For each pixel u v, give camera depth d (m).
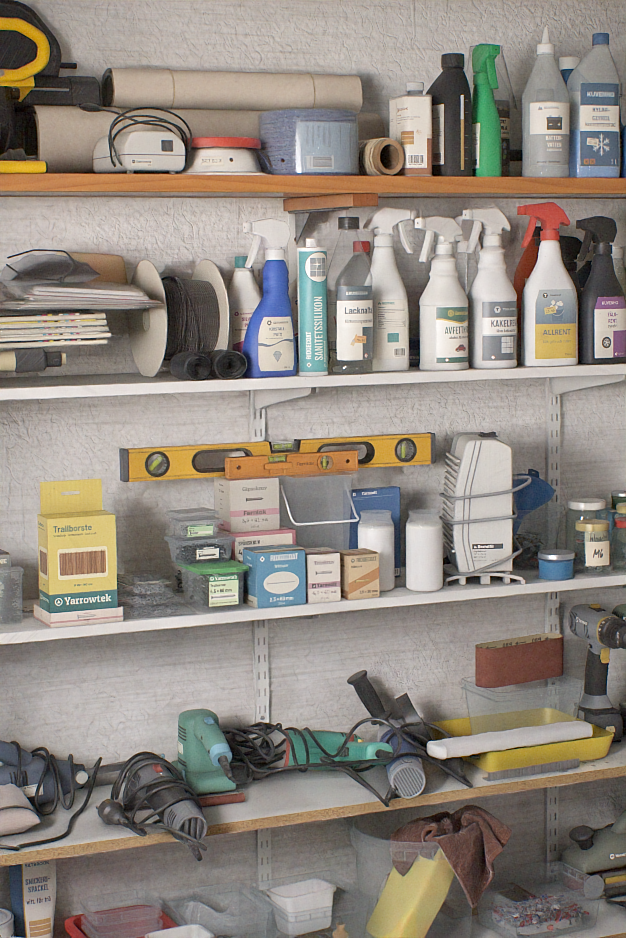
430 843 3.282
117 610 2.976
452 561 3.347
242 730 3.301
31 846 2.941
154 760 3.091
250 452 3.232
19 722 3.217
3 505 3.165
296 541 3.396
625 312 3.329
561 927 3.416
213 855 3.394
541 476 3.595
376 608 3.478
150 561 3.284
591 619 3.505
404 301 3.182
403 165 3.105
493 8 3.446
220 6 3.229
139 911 3.280
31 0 3.094
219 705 3.368
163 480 3.278
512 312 3.221
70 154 3.024
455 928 3.435
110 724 3.286
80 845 2.953
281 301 3.055
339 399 3.402
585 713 3.539
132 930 3.275
